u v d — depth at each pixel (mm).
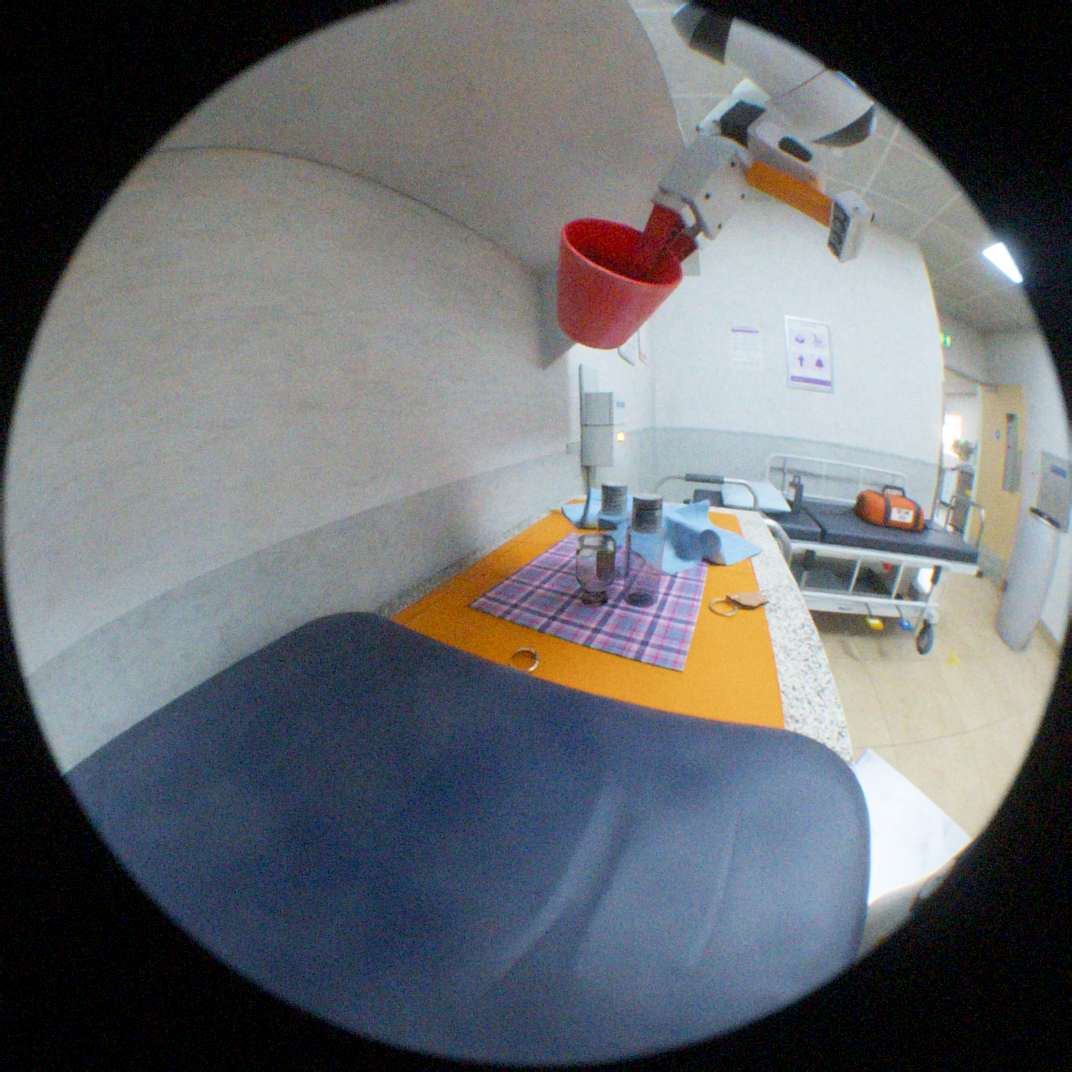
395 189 213
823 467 1515
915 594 982
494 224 329
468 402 407
